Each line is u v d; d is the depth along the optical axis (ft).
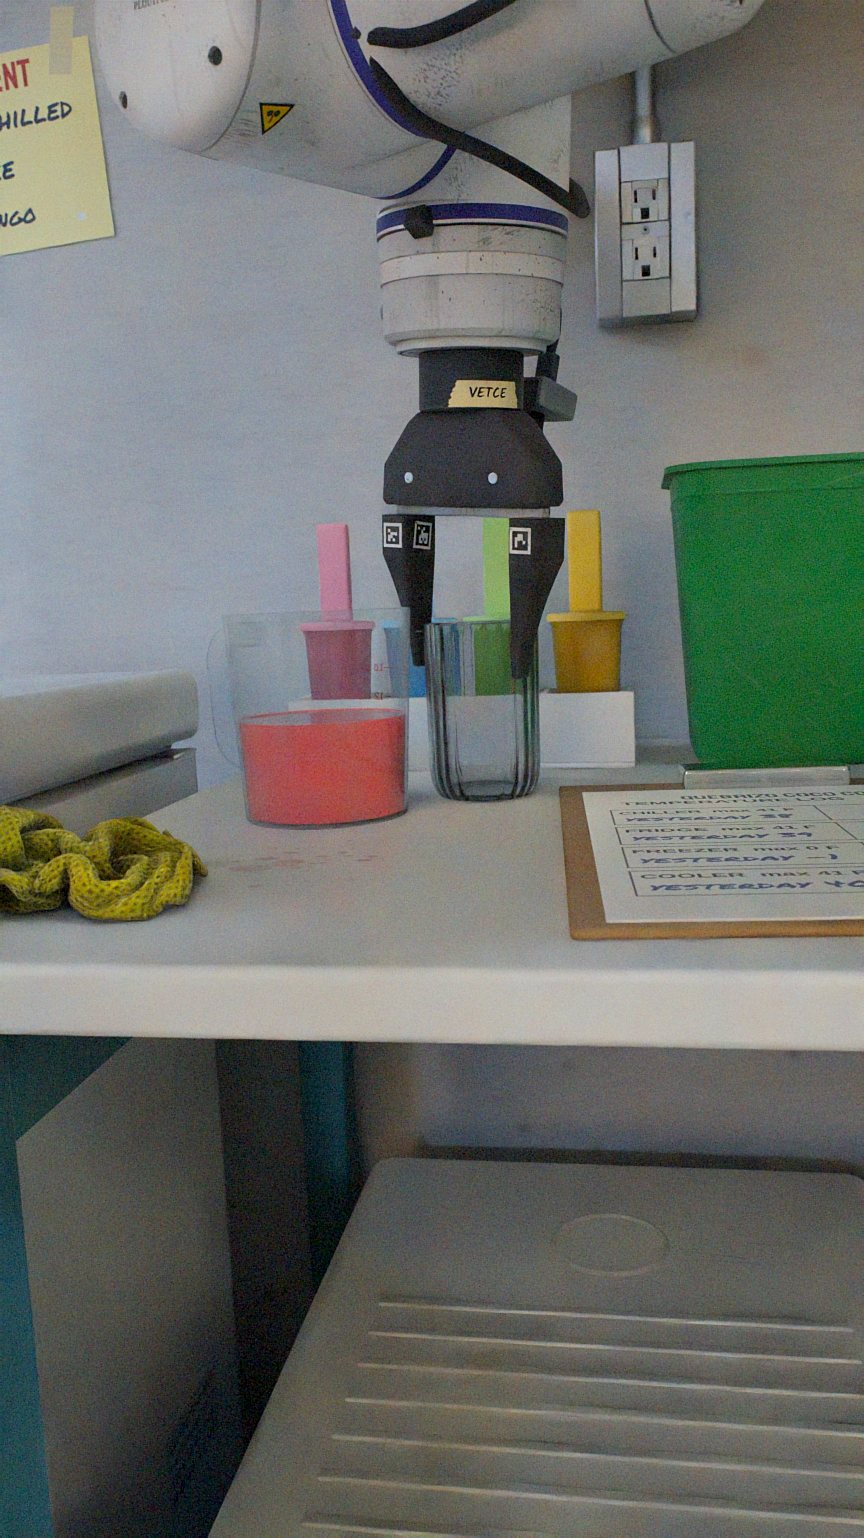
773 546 2.422
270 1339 3.556
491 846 1.827
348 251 3.067
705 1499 1.871
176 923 1.453
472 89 1.507
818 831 1.758
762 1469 1.934
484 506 2.102
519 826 1.978
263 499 3.196
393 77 1.521
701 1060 3.222
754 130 2.873
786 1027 1.177
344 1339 2.328
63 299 3.206
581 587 2.630
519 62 1.446
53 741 2.243
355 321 3.090
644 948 1.270
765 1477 1.921
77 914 1.517
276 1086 3.435
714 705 2.515
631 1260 2.562
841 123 2.840
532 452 2.051
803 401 2.942
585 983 1.204
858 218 2.864
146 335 3.183
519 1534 1.816
